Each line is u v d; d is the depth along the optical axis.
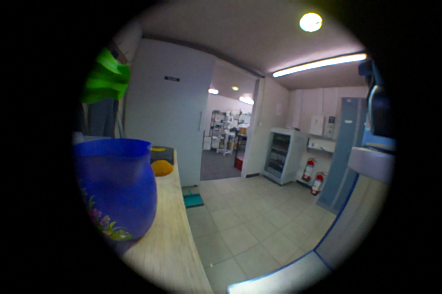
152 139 1.195
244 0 0.500
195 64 1.244
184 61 1.159
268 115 2.214
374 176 0.100
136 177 0.074
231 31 0.915
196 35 0.989
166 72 1.088
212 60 1.341
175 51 1.056
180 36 0.979
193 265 0.076
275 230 0.951
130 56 0.757
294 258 0.598
